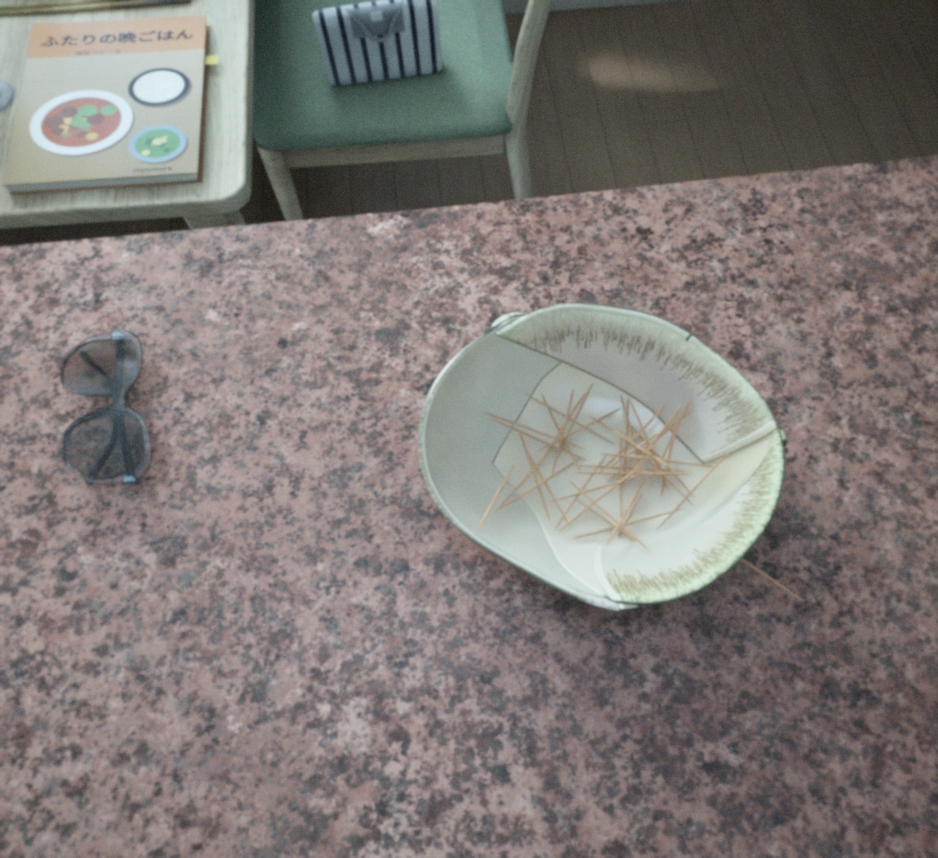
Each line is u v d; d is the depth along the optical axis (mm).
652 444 557
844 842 467
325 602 533
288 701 505
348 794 481
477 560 545
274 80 1198
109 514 564
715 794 479
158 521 561
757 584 536
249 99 846
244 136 809
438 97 1176
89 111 804
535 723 498
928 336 623
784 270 653
